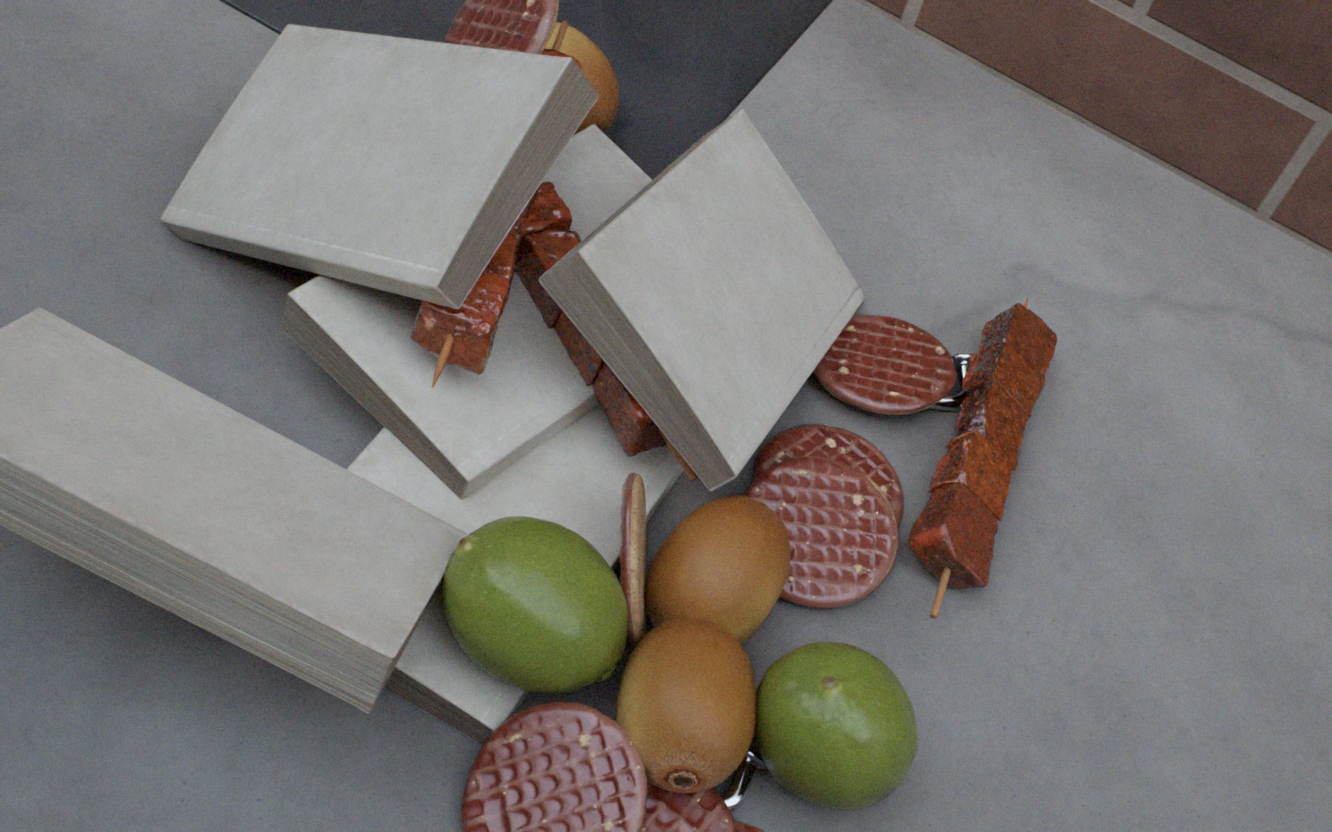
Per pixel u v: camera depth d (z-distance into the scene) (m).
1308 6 0.833
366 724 0.610
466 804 0.592
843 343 0.774
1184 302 0.867
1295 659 0.741
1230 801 0.686
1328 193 0.895
